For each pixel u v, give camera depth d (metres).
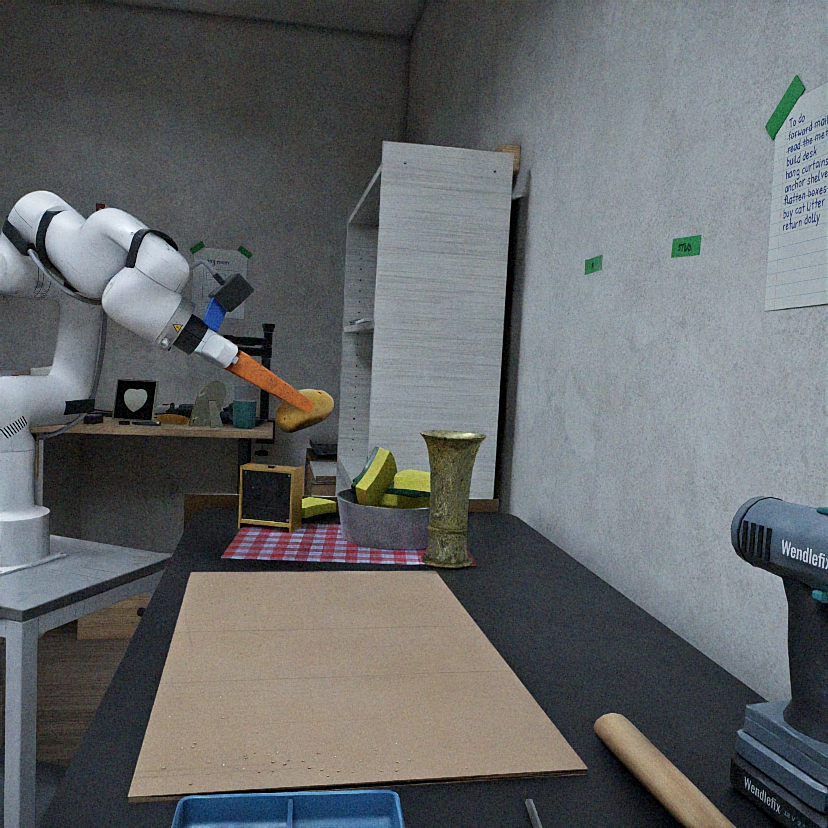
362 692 0.704
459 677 0.747
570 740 0.646
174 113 3.169
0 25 3.033
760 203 0.840
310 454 3.074
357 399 2.374
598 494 1.229
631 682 0.769
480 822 0.528
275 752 0.594
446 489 1.132
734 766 0.581
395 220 1.569
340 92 3.274
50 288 1.170
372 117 3.305
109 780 0.554
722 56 0.925
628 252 1.155
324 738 0.619
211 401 2.764
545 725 0.660
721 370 0.902
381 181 1.560
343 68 3.268
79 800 0.529
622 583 1.134
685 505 0.970
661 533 1.027
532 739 0.635
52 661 2.503
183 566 1.078
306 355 3.342
